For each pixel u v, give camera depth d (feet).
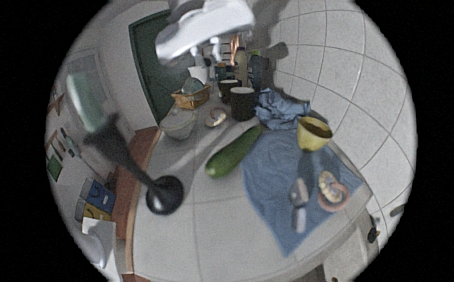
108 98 3.573
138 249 0.295
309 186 0.604
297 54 1.091
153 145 0.969
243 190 0.639
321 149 0.846
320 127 0.819
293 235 0.395
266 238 0.412
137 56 3.359
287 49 1.230
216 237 0.431
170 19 0.374
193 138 1.036
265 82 2.240
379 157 0.369
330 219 0.402
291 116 1.025
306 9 0.509
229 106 1.556
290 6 0.667
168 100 5.812
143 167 0.760
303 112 1.003
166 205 0.521
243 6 0.297
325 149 0.840
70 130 1.246
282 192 0.603
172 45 0.461
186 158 0.848
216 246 0.394
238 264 0.317
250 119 1.260
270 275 0.249
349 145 0.710
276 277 0.279
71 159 1.229
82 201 1.218
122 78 3.732
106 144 0.222
